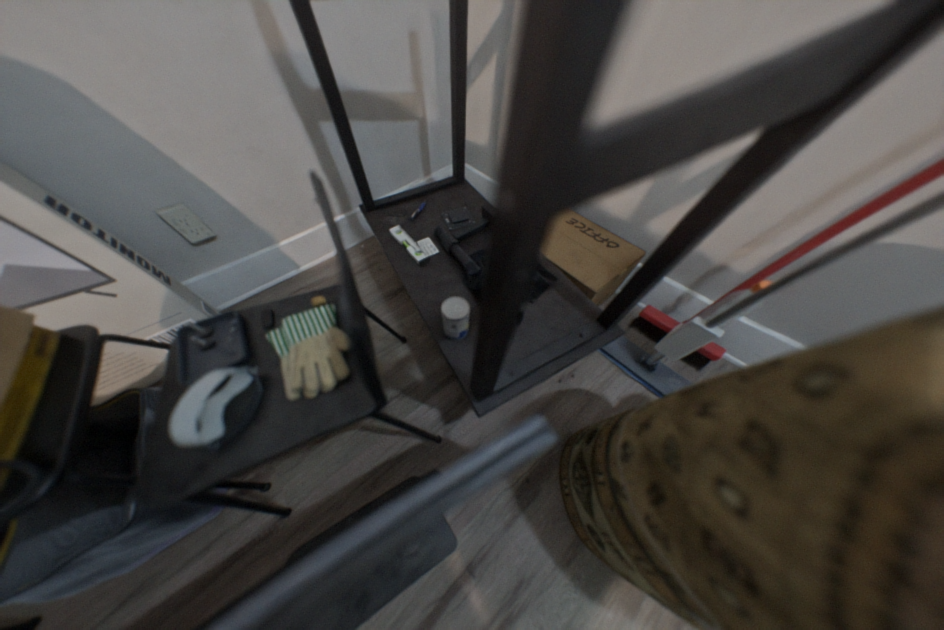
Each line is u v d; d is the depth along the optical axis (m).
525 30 0.145
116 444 0.879
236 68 0.841
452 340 0.765
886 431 0.237
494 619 0.689
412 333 1.132
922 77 0.597
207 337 0.610
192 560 0.766
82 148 0.783
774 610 0.339
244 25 0.810
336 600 0.703
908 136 0.628
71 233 0.737
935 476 0.220
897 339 0.263
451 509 0.311
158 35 0.748
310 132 1.032
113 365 0.918
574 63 0.140
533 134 0.164
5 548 0.631
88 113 0.759
